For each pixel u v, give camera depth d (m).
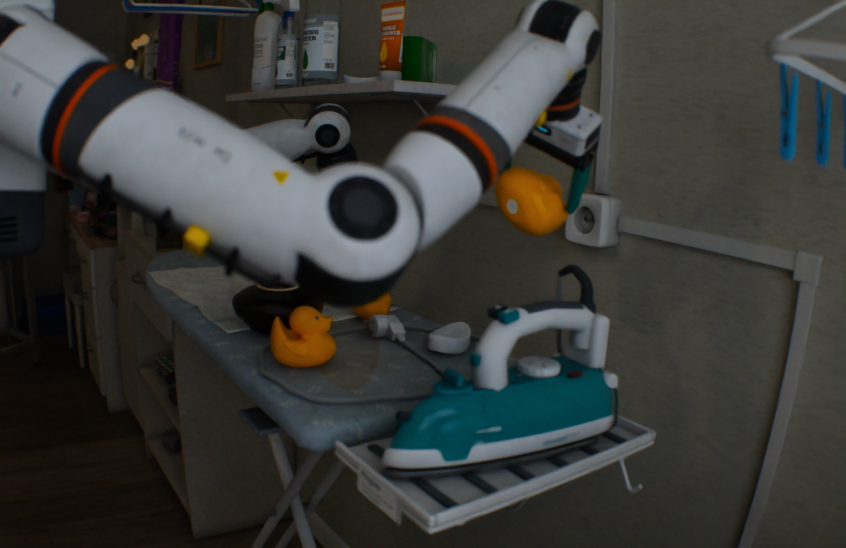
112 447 2.450
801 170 0.723
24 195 0.569
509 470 0.699
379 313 1.126
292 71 1.427
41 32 0.429
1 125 0.427
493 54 0.570
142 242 1.996
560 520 1.132
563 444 0.730
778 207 0.758
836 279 0.696
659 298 0.931
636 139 0.936
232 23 2.248
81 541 1.806
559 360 0.796
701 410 0.881
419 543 1.526
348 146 1.032
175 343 1.785
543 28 0.600
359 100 1.455
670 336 0.920
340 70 1.626
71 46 0.436
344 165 0.468
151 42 3.162
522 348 1.183
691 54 0.836
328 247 0.439
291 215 0.439
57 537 1.795
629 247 0.969
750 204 0.793
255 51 1.563
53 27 0.443
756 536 0.798
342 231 0.437
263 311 1.014
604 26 0.940
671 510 0.930
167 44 1.957
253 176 0.439
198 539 1.930
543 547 1.173
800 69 0.495
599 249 1.018
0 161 0.543
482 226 1.242
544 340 1.135
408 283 1.462
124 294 2.466
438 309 1.380
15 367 3.130
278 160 0.451
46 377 3.057
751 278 0.802
